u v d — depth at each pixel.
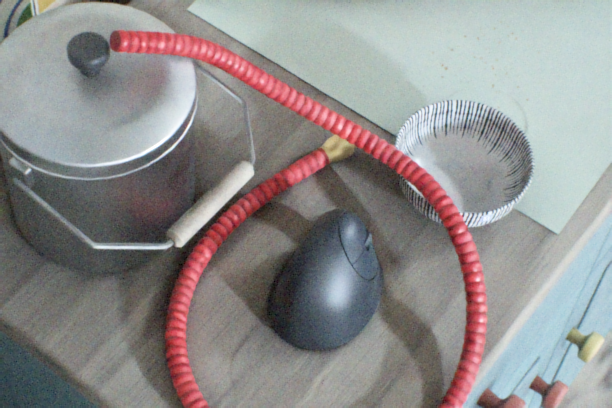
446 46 1.102
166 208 0.928
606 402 1.825
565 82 1.089
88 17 0.900
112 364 0.921
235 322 0.945
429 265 0.983
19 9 1.056
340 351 0.938
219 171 1.018
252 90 1.064
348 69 1.082
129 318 0.942
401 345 0.944
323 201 1.009
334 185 1.018
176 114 0.868
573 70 1.097
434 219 0.977
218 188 0.887
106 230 0.911
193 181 0.968
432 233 0.999
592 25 1.126
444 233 1.000
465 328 0.929
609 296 1.448
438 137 1.032
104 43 0.856
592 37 1.119
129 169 0.858
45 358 0.929
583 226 1.011
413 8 1.124
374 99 1.066
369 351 0.939
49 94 0.860
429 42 1.104
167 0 1.112
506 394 1.173
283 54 1.086
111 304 0.947
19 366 1.028
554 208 1.018
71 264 0.950
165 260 0.970
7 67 0.875
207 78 1.068
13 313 0.938
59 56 0.878
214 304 0.952
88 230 0.909
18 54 0.879
